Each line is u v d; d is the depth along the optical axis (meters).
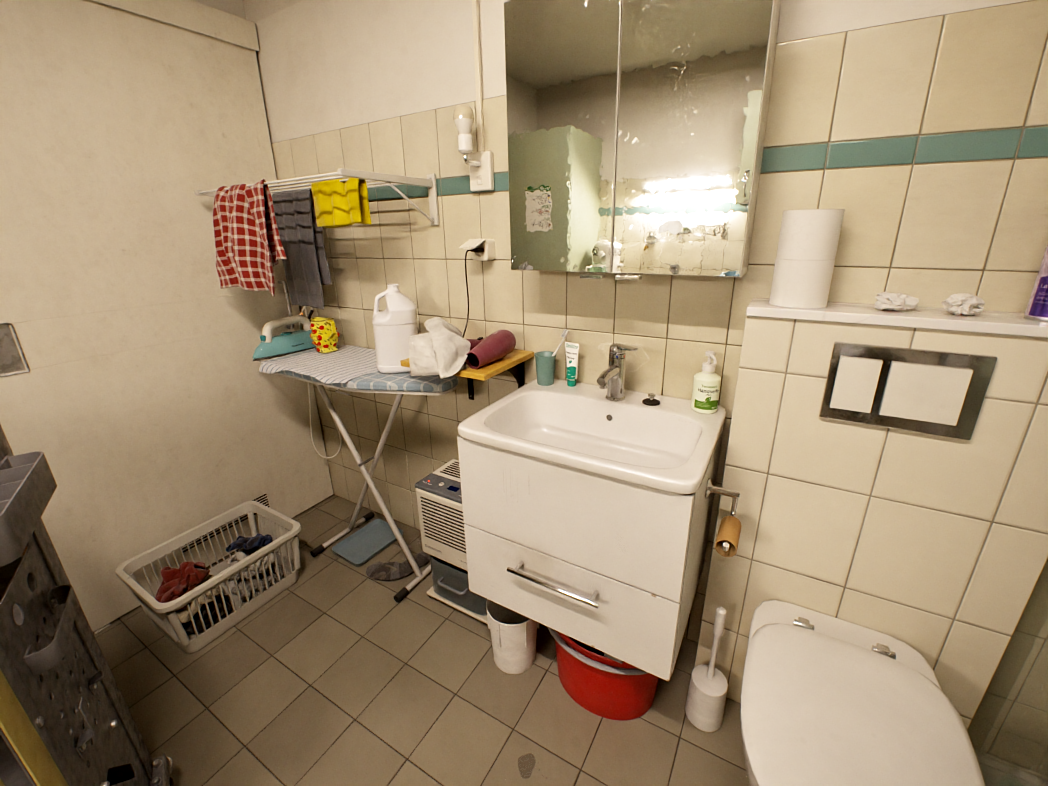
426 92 1.382
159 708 1.269
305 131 1.696
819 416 0.938
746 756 0.764
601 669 1.132
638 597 0.964
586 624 1.067
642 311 1.231
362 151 1.572
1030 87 0.758
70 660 0.781
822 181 0.950
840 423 0.932
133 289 1.479
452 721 1.232
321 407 2.166
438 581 1.553
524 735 1.195
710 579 1.194
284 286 1.897
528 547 1.095
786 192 0.987
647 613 0.964
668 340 1.218
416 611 1.603
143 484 1.585
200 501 1.763
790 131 0.951
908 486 0.901
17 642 0.639
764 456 1.031
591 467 0.914
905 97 0.844
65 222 1.309
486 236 1.415
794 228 0.896
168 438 1.634
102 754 0.801
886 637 0.992
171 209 1.538
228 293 1.743
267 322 1.895
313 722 1.232
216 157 1.633
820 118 0.919
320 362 1.632
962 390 0.799
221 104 1.619
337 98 1.569
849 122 0.898
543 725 1.218
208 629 1.464
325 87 1.582
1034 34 0.737
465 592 1.507
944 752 0.722
